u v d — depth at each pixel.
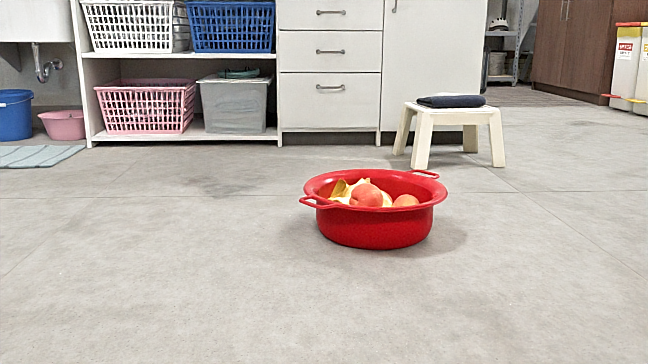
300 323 0.993
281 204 1.669
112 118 2.575
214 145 2.511
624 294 1.112
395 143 2.336
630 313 1.037
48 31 2.400
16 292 1.102
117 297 1.084
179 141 2.592
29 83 2.867
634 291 1.125
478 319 1.011
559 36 4.472
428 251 1.321
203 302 1.067
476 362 0.880
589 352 0.910
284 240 1.384
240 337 0.946
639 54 3.497
